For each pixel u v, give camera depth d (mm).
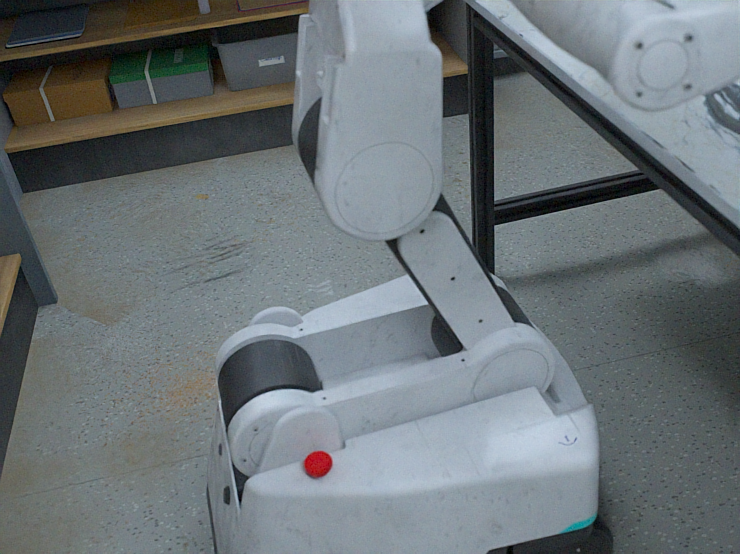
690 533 1410
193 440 1699
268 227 2377
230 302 2089
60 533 1531
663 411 1649
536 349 1189
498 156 2612
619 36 684
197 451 1673
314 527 1118
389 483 1089
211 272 2210
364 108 889
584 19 665
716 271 2015
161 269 2244
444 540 1126
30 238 2029
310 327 1274
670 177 1048
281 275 2168
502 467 1095
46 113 2704
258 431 1115
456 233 1067
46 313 2121
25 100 2666
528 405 1183
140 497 1586
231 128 2727
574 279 2039
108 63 2794
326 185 931
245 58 2729
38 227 2499
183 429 1728
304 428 1101
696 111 1091
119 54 2853
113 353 1959
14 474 1663
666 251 2103
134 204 2565
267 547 1143
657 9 688
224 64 2728
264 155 2768
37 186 2689
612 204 2314
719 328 1841
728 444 1564
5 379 1796
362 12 854
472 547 1141
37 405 1831
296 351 1227
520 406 1183
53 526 1546
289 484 1104
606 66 701
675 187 1028
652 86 693
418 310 1299
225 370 1212
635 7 709
